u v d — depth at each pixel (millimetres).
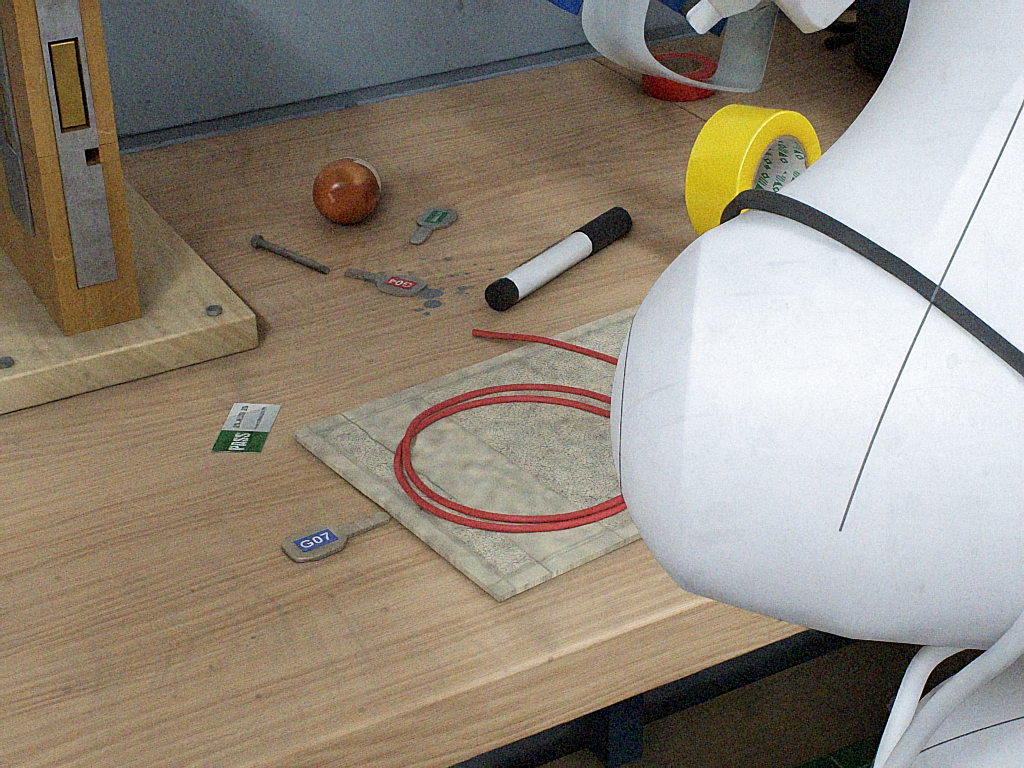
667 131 1318
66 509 893
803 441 412
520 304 1079
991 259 416
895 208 427
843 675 1859
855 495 410
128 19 1277
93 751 735
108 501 898
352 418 957
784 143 1118
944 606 422
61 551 861
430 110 1364
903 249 420
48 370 977
